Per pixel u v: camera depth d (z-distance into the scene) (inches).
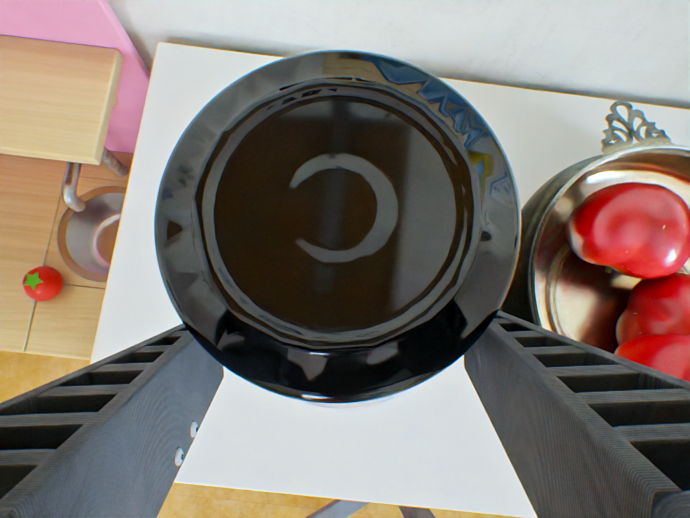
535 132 18.16
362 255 3.08
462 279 3.02
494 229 3.12
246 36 18.27
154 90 17.69
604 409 2.24
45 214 26.90
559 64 17.94
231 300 3.01
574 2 15.01
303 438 15.58
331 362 2.95
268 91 3.32
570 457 2.17
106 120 17.88
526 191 17.67
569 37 16.52
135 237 16.58
